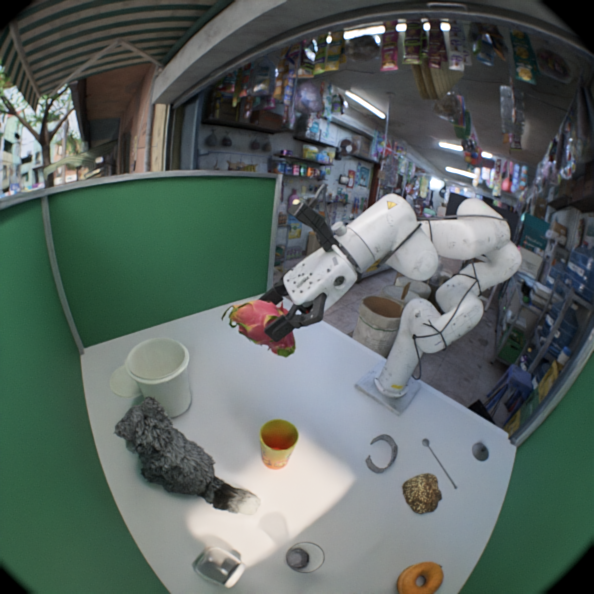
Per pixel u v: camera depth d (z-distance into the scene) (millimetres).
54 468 173
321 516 380
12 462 89
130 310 817
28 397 199
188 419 576
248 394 688
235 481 443
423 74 818
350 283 360
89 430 436
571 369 412
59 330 497
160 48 1217
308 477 470
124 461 416
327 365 836
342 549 304
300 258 4495
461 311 478
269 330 367
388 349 1543
